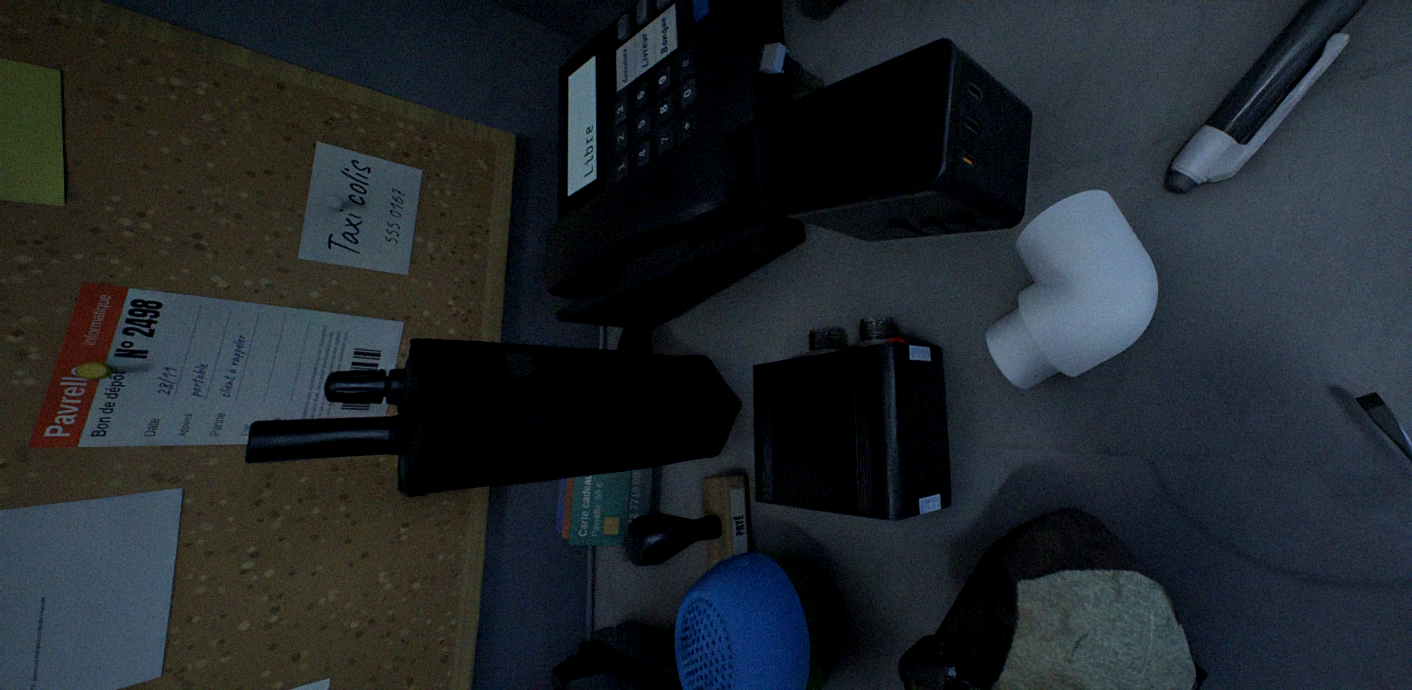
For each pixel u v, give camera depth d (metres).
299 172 0.366
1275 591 0.138
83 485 0.302
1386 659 0.125
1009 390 0.197
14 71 0.300
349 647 0.365
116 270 0.314
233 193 0.345
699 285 0.328
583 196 0.360
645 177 0.292
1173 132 0.164
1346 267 0.134
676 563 0.362
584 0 0.465
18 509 0.289
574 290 0.345
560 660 0.464
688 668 0.218
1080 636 0.118
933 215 0.193
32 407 0.294
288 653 0.347
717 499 0.301
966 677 0.124
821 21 0.296
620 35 0.360
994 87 0.177
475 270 0.431
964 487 0.207
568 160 0.377
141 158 0.324
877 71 0.182
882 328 0.222
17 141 0.298
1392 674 0.124
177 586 0.320
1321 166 0.139
